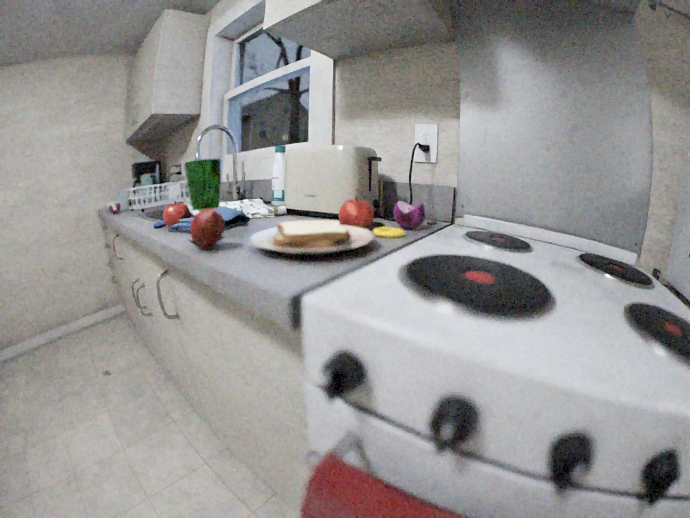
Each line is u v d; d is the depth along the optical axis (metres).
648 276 0.308
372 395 0.236
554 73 0.424
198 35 1.113
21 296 1.085
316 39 0.612
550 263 0.381
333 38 0.607
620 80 0.310
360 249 0.425
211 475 0.801
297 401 0.384
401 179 0.789
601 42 0.296
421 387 0.201
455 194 0.705
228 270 0.326
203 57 1.209
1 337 0.907
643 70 0.246
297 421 0.406
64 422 0.772
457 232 0.580
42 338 1.256
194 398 0.854
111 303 1.817
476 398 0.174
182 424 1.015
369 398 0.240
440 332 0.199
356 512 0.179
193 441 0.940
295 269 0.333
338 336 0.241
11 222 0.938
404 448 0.223
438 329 0.203
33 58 0.609
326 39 0.613
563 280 0.306
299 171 0.715
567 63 0.389
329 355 0.256
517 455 0.159
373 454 0.253
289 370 0.370
